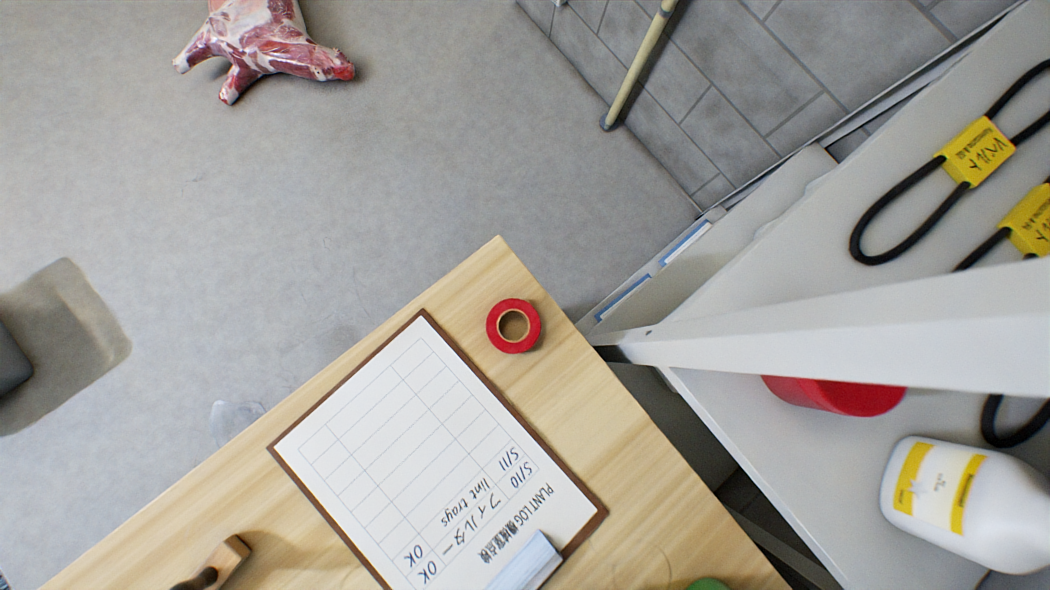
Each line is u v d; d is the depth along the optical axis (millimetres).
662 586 440
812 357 209
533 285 489
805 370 221
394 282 1325
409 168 1397
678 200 1443
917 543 398
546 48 1514
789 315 227
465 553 430
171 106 1378
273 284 1298
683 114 1224
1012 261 459
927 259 453
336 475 435
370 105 1428
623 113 1450
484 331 475
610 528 447
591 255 1386
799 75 883
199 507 424
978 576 397
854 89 815
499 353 472
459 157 1416
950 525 337
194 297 1275
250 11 1265
